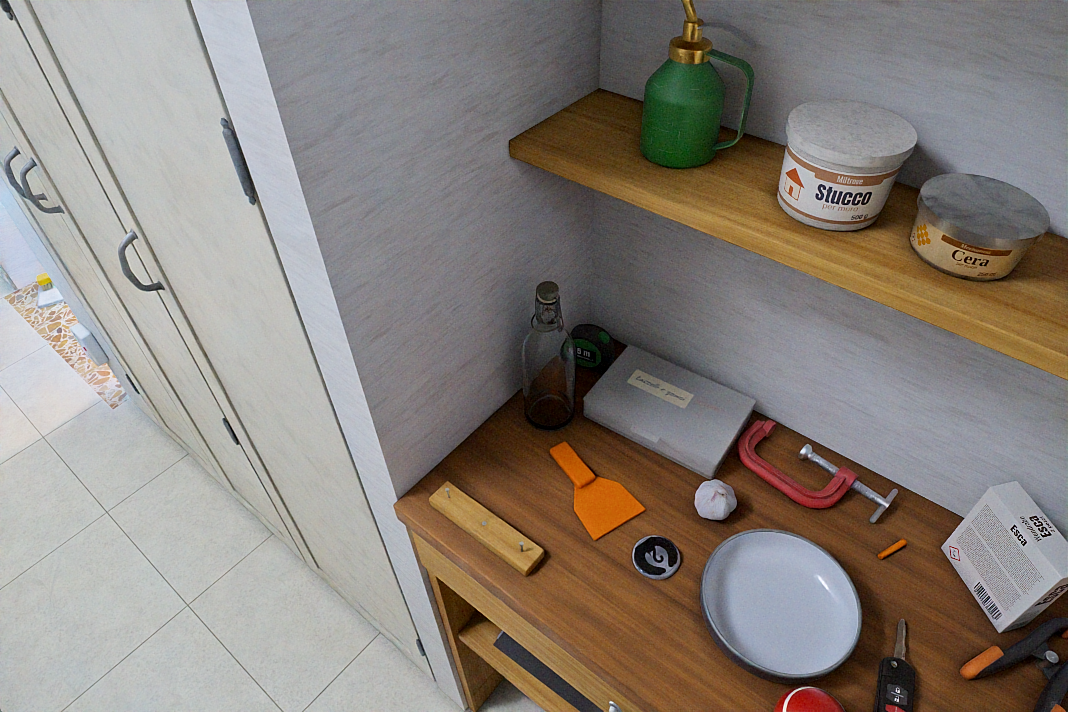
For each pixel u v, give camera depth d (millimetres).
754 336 877
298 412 946
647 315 985
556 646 767
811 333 816
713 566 760
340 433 854
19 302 2505
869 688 682
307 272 627
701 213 611
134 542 1772
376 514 969
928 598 749
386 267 657
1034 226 505
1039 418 688
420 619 1197
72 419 2084
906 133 550
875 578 768
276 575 1701
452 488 850
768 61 659
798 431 923
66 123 861
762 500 846
